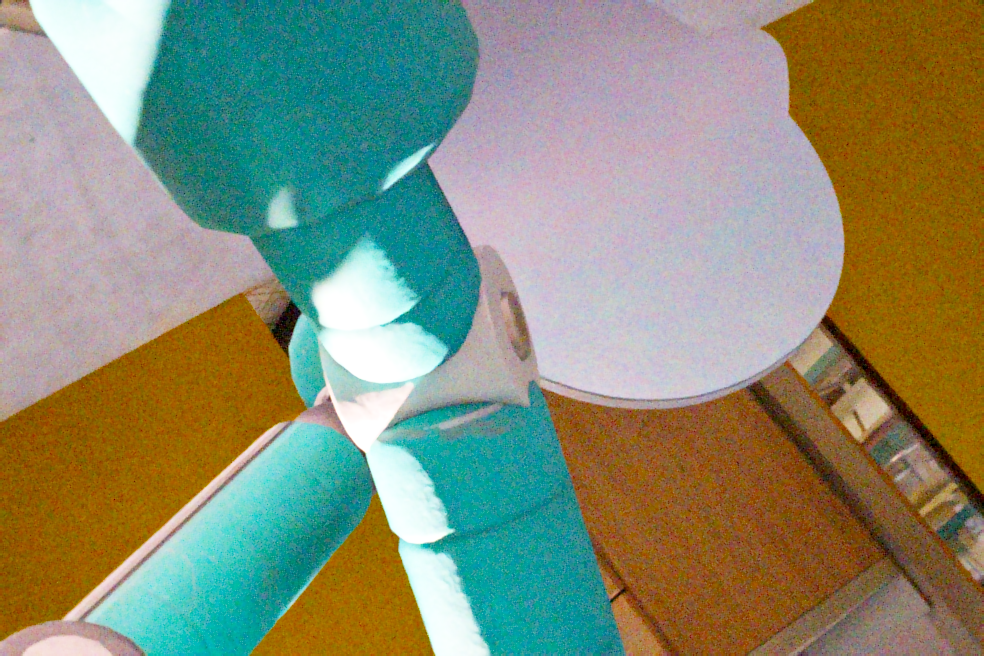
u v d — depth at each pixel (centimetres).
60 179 26.1
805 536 176.3
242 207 6.9
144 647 9.6
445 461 8.2
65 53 6.7
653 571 149.0
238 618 10.5
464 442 8.2
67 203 26.9
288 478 12.0
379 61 6.5
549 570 8.4
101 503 68.0
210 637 10.2
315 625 71.2
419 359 7.9
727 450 181.4
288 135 6.5
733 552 162.2
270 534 11.3
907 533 191.0
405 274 7.5
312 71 6.3
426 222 7.5
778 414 198.2
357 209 7.0
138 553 10.7
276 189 6.8
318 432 12.8
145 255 30.3
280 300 185.4
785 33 138.4
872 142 134.0
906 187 132.4
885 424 579.6
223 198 6.9
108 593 10.1
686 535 158.8
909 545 188.4
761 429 192.6
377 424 8.4
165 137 6.6
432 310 7.7
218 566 10.6
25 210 26.1
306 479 12.1
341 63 6.4
